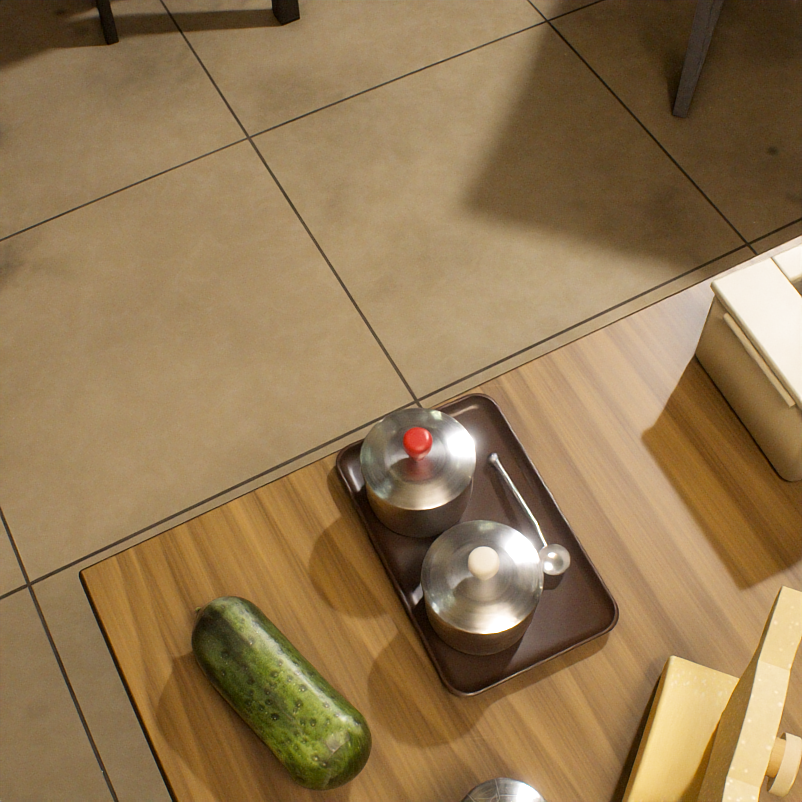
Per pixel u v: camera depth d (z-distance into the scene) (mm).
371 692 736
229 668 697
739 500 799
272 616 764
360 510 790
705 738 662
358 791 704
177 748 720
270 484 815
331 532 795
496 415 831
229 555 788
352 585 774
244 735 723
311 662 747
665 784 652
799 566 772
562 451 823
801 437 755
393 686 738
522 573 710
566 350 867
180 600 772
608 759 710
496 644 719
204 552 789
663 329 874
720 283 783
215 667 701
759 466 812
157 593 775
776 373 750
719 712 672
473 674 736
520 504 785
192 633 719
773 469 811
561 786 702
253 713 687
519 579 707
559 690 733
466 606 699
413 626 758
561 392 848
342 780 674
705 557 778
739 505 797
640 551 781
